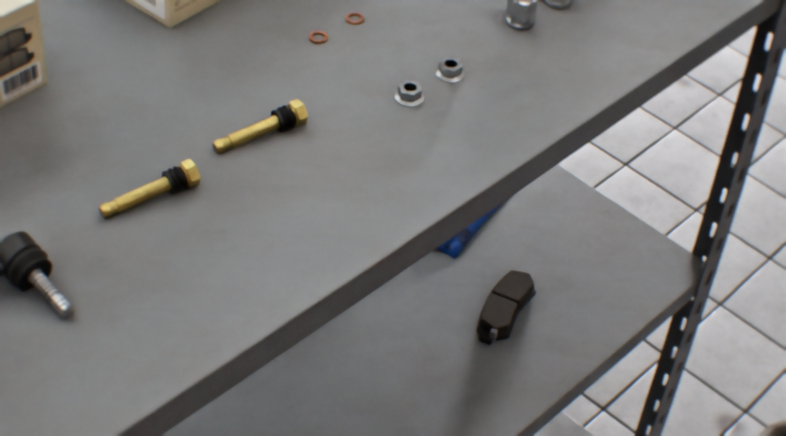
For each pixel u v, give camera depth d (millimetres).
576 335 1348
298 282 855
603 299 1388
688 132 3046
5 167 918
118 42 1033
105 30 1043
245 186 919
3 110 964
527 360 1320
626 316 1372
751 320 2617
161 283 847
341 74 1018
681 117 3086
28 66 965
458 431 1250
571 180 1523
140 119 965
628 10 1109
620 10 1108
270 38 1047
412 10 1087
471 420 1261
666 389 1540
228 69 1014
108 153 935
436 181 935
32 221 880
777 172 2962
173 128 960
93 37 1036
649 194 2878
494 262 1419
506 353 1326
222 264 863
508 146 967
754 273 2719
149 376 790
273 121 953
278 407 1258
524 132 980
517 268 1414
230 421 1242
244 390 1271
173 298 838
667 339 1545
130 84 994
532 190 1507
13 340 803
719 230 1368
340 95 999
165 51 1027
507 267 1414
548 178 1523
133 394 779
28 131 948
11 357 793
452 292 1383
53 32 1038
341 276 862
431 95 1006
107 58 1017
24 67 963
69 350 800
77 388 779
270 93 996
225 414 1248
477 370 1307
